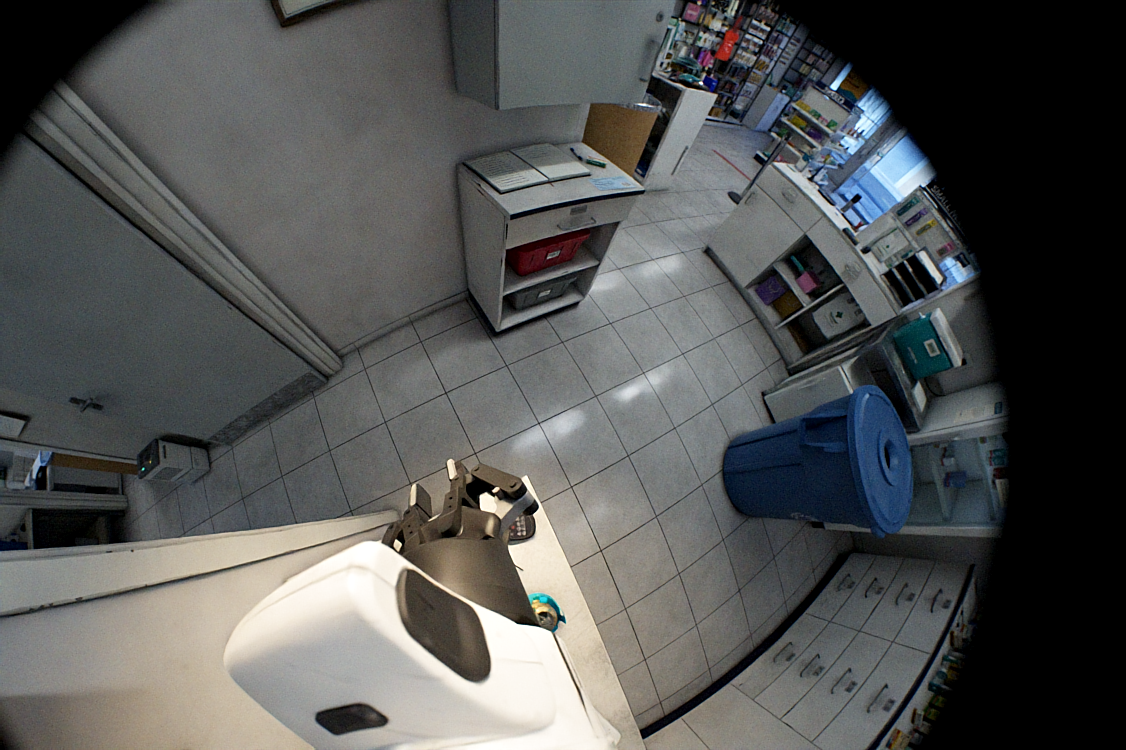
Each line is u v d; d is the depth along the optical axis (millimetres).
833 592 911
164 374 881
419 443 1543
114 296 489
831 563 1099
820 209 660
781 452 915
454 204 999
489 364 1591
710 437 1392
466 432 1531
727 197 1767
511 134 732
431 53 395
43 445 690
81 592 144
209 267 665
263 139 461
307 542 641
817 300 963
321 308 1251
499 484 171
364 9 238
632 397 1483
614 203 794
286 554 559
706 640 1170
